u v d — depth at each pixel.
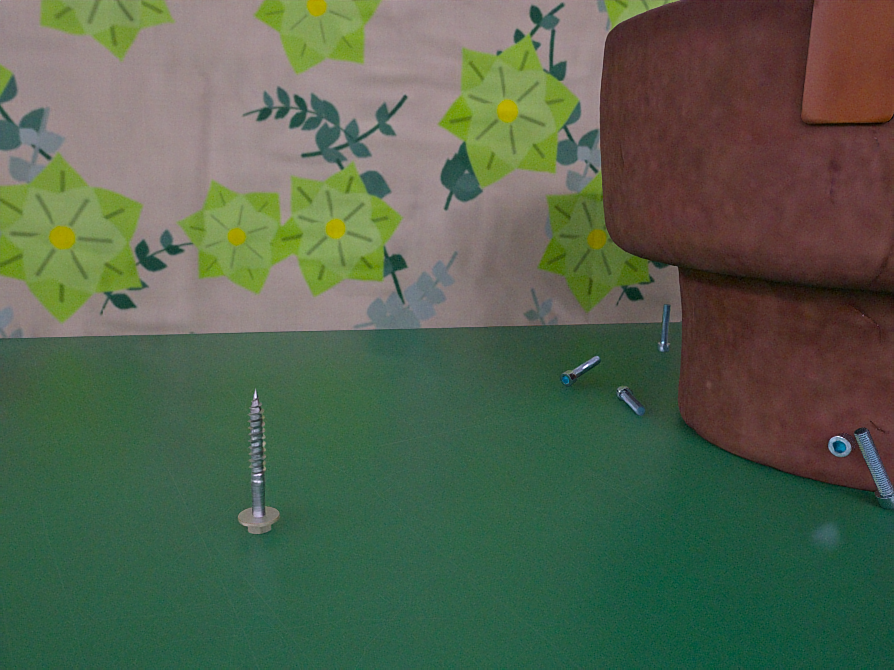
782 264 0.308
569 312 0.711
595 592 0.260
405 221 0.659
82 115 0.586
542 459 0.378
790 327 0.351
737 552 0.290
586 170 0.686
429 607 0.248
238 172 0.620
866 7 0.267
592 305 0.715
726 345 0.384
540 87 0.662
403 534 0.297
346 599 0.252
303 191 0.635
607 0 0.659
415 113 0.642
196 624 0.236
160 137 0.602
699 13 0.315
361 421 0.428
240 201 0.625
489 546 0.290
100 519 0.304
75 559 0.273
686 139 0.326
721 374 0.389
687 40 0.320
